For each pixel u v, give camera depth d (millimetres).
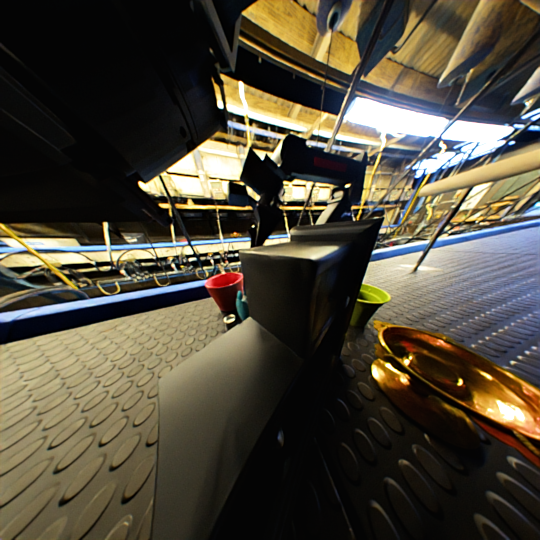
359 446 133
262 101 2200
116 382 202
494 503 120
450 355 158
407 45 2053
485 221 3500
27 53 65
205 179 2007
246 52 999
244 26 999
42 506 130
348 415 151
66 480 137
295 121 2030
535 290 385
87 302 357
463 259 655
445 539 107
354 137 2480
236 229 4155
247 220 4171
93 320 340
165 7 83
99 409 176
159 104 87
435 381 137
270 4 1498
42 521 125
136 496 123
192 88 95
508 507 119
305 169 295
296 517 109
